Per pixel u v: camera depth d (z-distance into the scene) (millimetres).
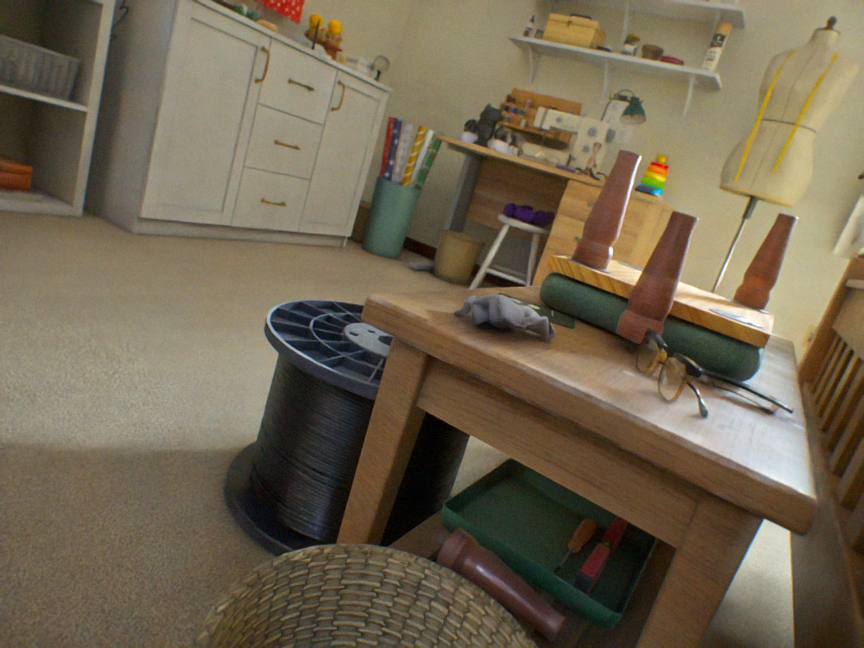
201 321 1660
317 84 2781
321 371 803
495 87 3707
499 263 3762
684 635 485
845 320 1241
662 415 484
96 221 2330
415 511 913
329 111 2908
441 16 3859
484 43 3725
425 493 914
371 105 3156
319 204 3106
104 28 2146
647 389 549
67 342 1306
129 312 1568
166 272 1985
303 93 2732
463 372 580
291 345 866
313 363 808
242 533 894
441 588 529
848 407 880
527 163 2984
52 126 2311
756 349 690
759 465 438
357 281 2709
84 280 1690
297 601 503
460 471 1284
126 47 2270
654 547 919
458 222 3626
